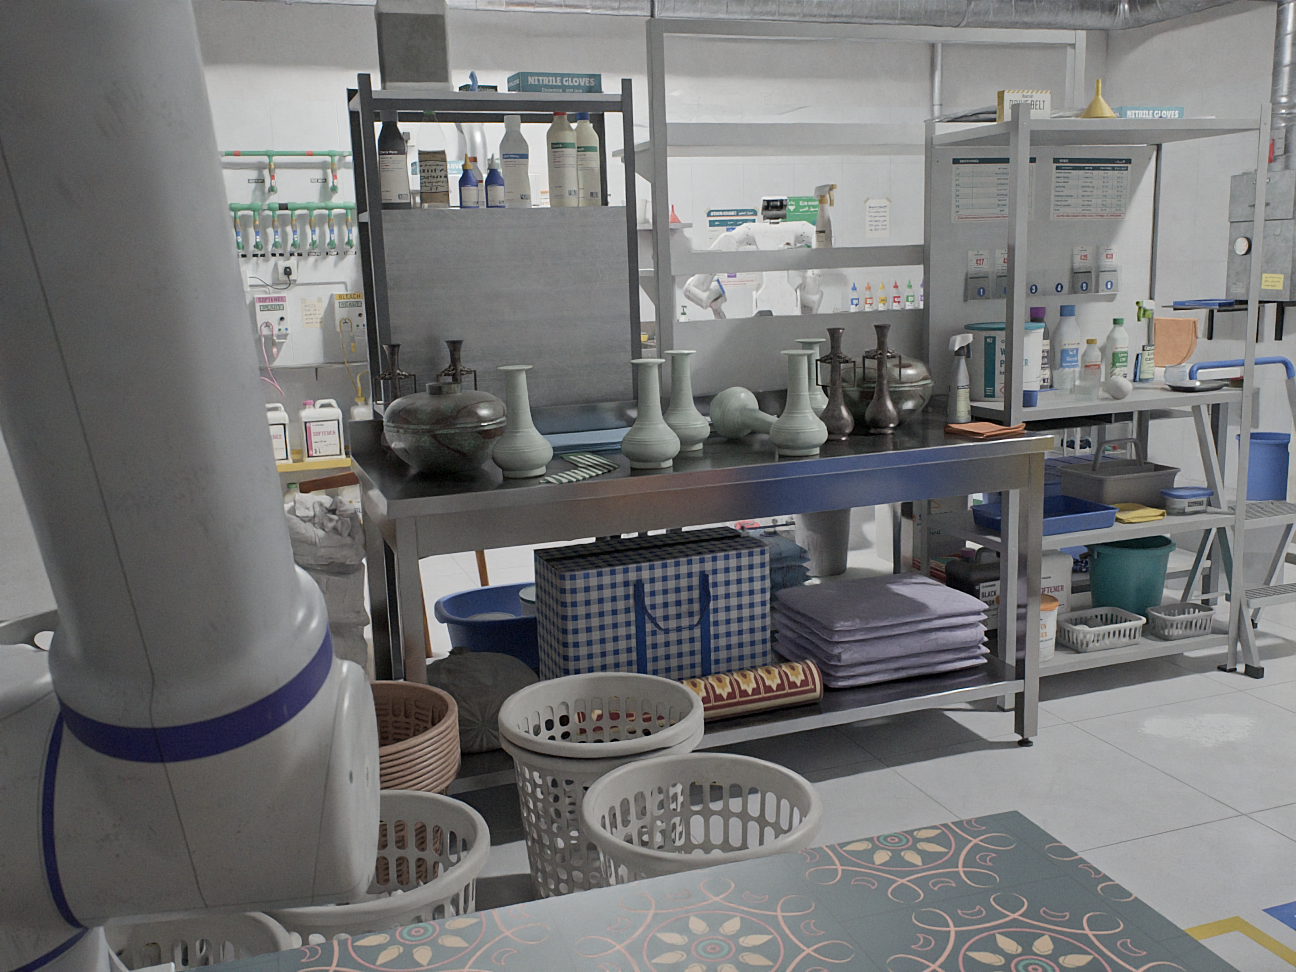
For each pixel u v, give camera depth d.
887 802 2.974
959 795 3.000
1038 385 3.598
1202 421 3.828
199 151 0.569
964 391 3.357
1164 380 4.131
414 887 2.190
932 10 6.232
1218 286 6.513
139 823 0.714
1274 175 5.719
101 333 0.564
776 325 3.617
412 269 3.219
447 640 4.364
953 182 3.661
